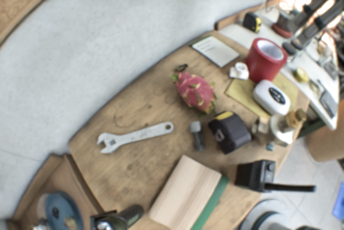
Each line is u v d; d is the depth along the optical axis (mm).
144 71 423
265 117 318
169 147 316
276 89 302
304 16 128
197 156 302
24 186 257
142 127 341
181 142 318
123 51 311
